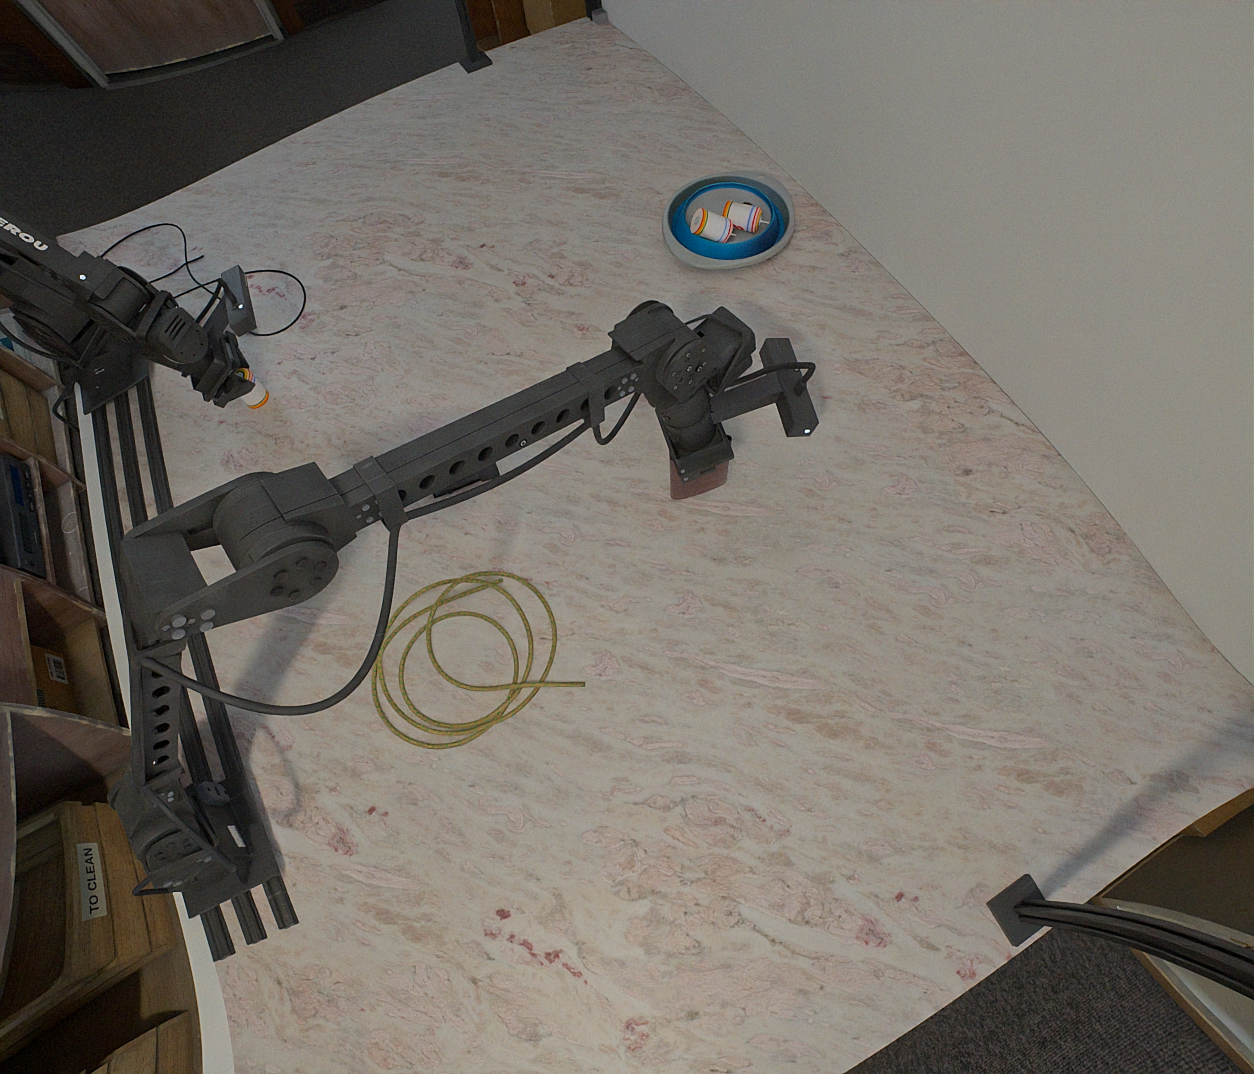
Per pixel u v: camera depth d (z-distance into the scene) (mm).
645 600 895
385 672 880
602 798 801
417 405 1046
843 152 1032
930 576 881
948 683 826
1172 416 727
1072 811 753
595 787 806
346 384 1073
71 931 1268
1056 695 809
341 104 2853
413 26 3098
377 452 1017
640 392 663
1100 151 654
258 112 2905
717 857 767
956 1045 1353
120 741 1544
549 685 849
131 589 440
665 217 1132
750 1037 689
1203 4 574
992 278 894
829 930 728
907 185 947
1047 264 794
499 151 1276
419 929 755
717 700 837
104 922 1322
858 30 853
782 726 819
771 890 749
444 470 548
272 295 1168
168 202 1325
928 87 806
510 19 2448
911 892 736
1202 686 794
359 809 813
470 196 1228
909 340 1032
